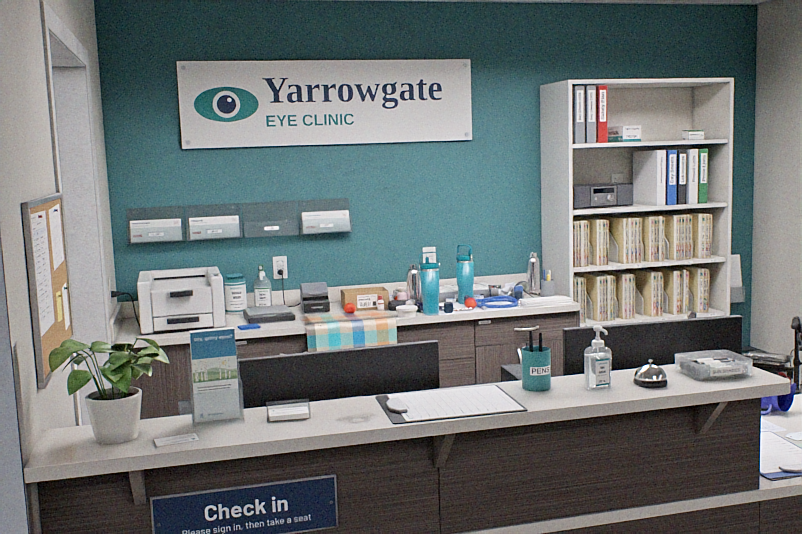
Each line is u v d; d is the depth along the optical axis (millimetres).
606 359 2132
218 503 1954
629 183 4585
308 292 4250
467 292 4309
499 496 2133
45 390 2042
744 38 4949
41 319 1977
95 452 1806
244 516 1973
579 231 4495
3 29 1822
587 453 2180
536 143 4711
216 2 4209
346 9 4369
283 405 2100
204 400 1973
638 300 4732
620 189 4569
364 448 2030
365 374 2264
